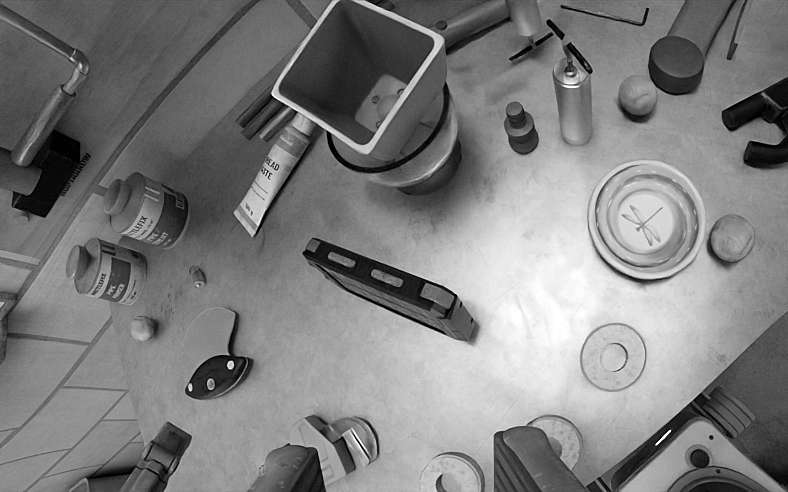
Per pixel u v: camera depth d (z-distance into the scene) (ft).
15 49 0.831
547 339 0.984
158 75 1.133
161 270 1.718
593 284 0.977
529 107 1.207
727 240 0.764
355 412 1.132
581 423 0.878
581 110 0.943
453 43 1.360
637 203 0.960
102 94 1.054
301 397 1.220
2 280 1.662
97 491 3.641
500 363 1.014
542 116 1.180
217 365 1.316
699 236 0.825
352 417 1.092
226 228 1.600
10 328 1.883
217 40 1.575
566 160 1.107
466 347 1.065
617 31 1.153
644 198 0.955
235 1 1.106
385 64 1.050
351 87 1.043
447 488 0.955
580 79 0.899
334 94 1.017
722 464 1.755
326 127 0.808
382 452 1.060
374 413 1.108
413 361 1.113
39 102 0.943
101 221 1.835
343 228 1.353
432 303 0.852
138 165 1.766
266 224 1.508
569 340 0.959
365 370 1.163
